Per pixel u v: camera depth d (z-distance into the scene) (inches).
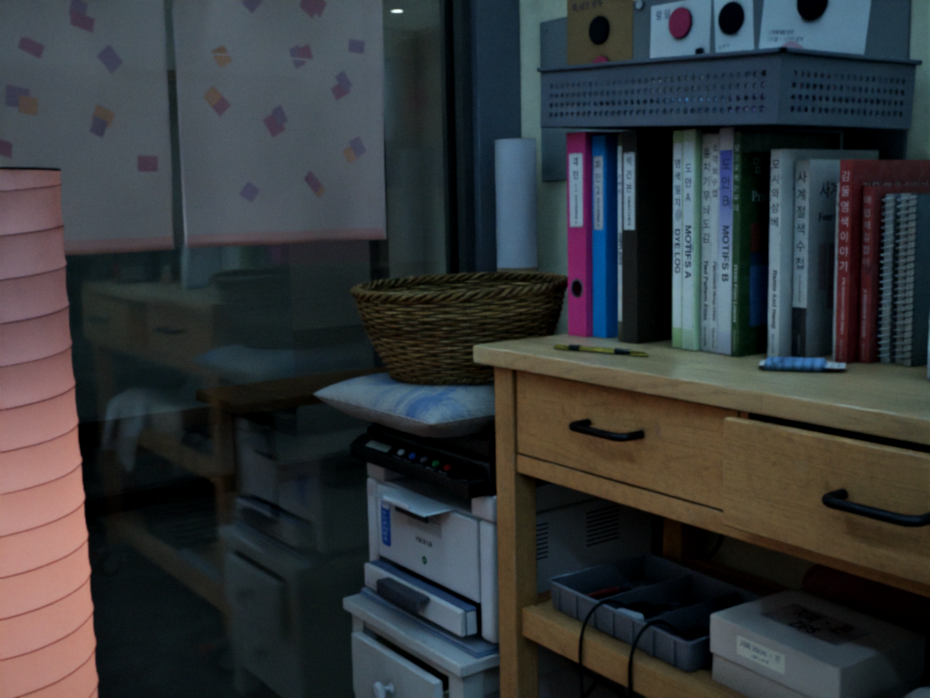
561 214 83.18
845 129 60.49
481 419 66.55
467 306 66.02
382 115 76.57
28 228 51.57
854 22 60.76
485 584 67.78
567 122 63.64
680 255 59.32
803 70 51.68
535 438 61.03
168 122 67.40
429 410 65.10
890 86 55.73
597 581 66.16
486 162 84.40
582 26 78.73
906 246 52.09
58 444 53.77
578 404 57.73
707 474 50.72
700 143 57.71
